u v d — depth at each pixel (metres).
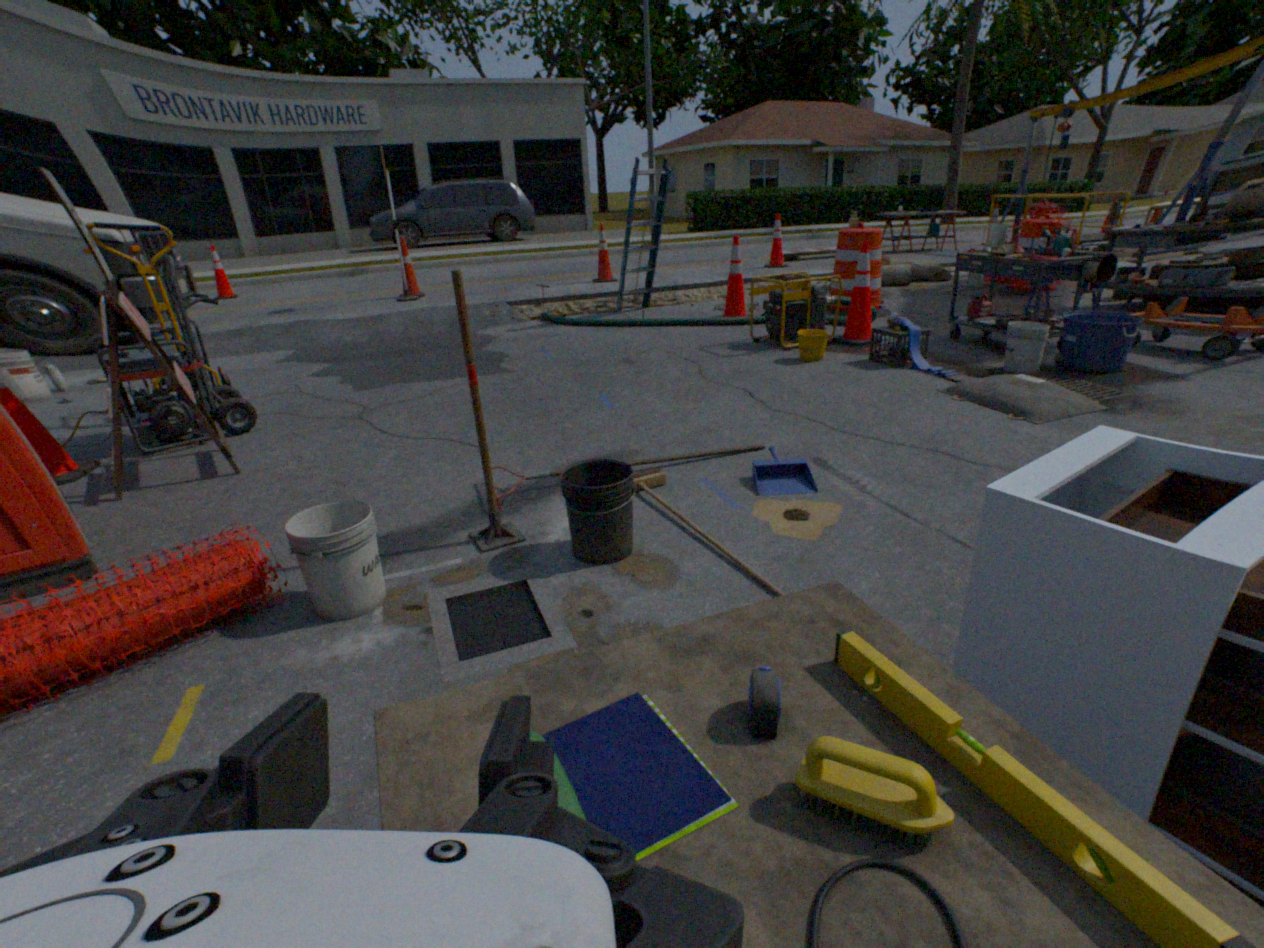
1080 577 1.310
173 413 4.239
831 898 0.627
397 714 0.881
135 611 2.197
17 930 0.086
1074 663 1.367
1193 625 1.174
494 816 0.121
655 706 0.876
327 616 2.470
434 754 0.815
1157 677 1.244
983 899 0.619
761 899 0.630
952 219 14.094
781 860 0.668
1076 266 5.495
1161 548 1.177
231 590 2.400
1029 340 5.053
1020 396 4.363
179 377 3.585
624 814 0.724
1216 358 5.336
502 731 0.152
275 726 0.148
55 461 3.877
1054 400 4.303
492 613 2.522
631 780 0.766
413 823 0.723
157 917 0.081
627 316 8.226
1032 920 0.603
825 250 13.405
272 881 0.086
